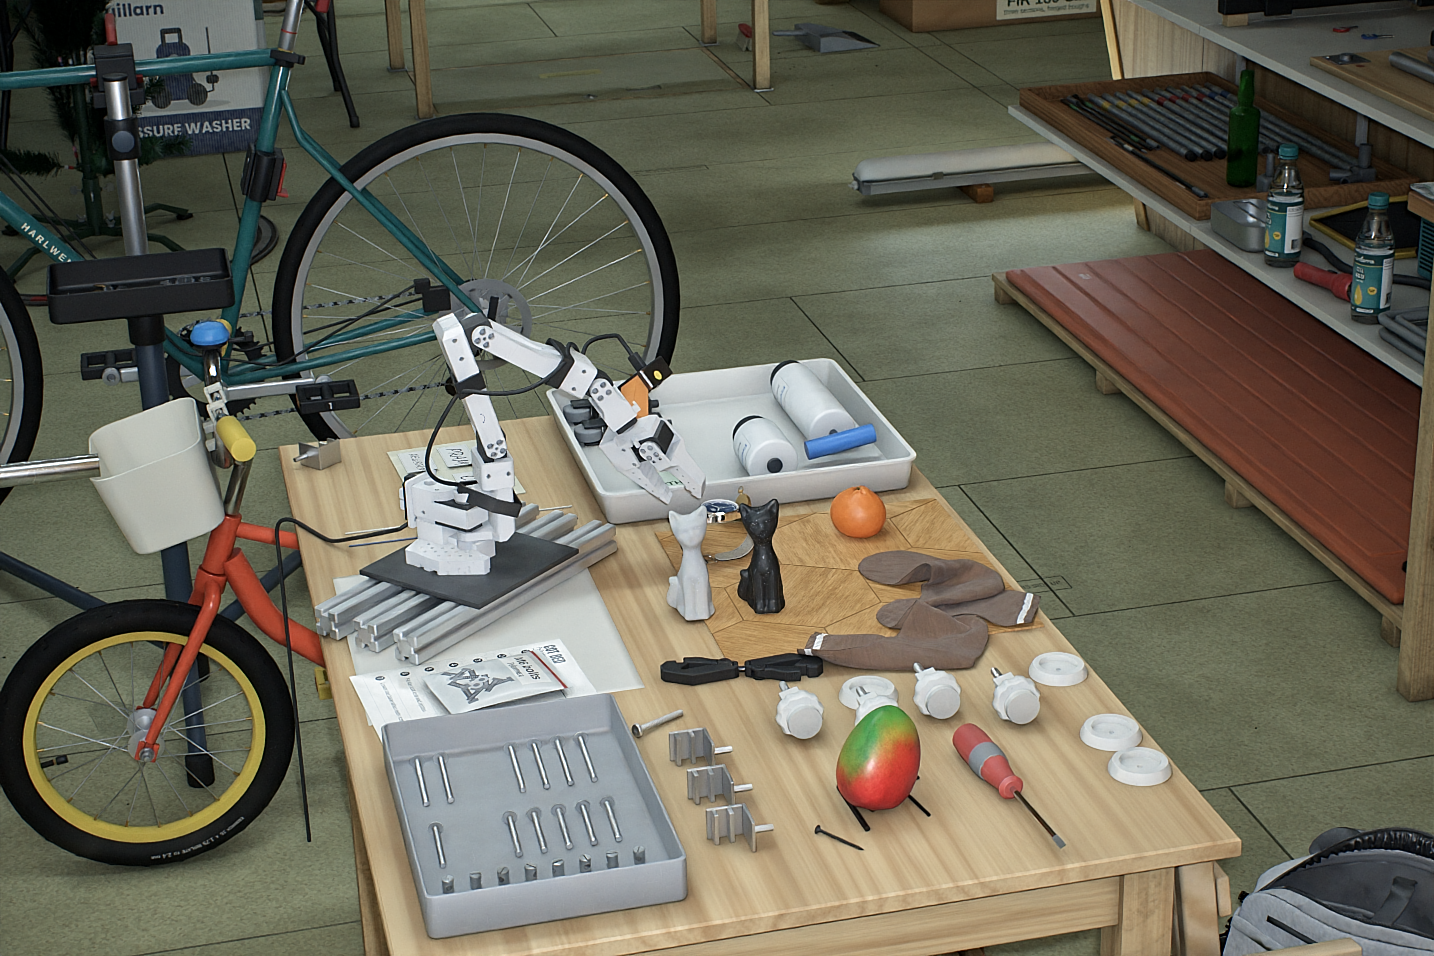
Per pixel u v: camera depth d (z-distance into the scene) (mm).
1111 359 5059
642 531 2658
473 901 1924
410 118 7440
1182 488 4621
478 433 2440
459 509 2476
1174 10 4656
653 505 2672
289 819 3581
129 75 3830
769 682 2321
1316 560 4306
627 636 2421
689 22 8598
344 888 3402
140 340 3704
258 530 3323
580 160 4090
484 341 2403
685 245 6150
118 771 3729
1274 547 4362
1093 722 2211
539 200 6567
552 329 5581
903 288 5781
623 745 2182
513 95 7678
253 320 5702
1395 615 3965
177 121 7063
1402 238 4451
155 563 4440
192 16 6964
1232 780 3605
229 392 4023
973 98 7465
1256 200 4645
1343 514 4268
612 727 2231
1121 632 4066
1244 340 5113
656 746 2211
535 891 1934
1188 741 3717
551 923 1948
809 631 2414
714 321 5599
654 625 2442
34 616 4248
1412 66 4050
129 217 3640
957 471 4731
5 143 7133
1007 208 6368
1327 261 4441
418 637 2362
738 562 2570
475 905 1925
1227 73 5604
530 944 1921
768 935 2020
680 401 3000
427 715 2276
